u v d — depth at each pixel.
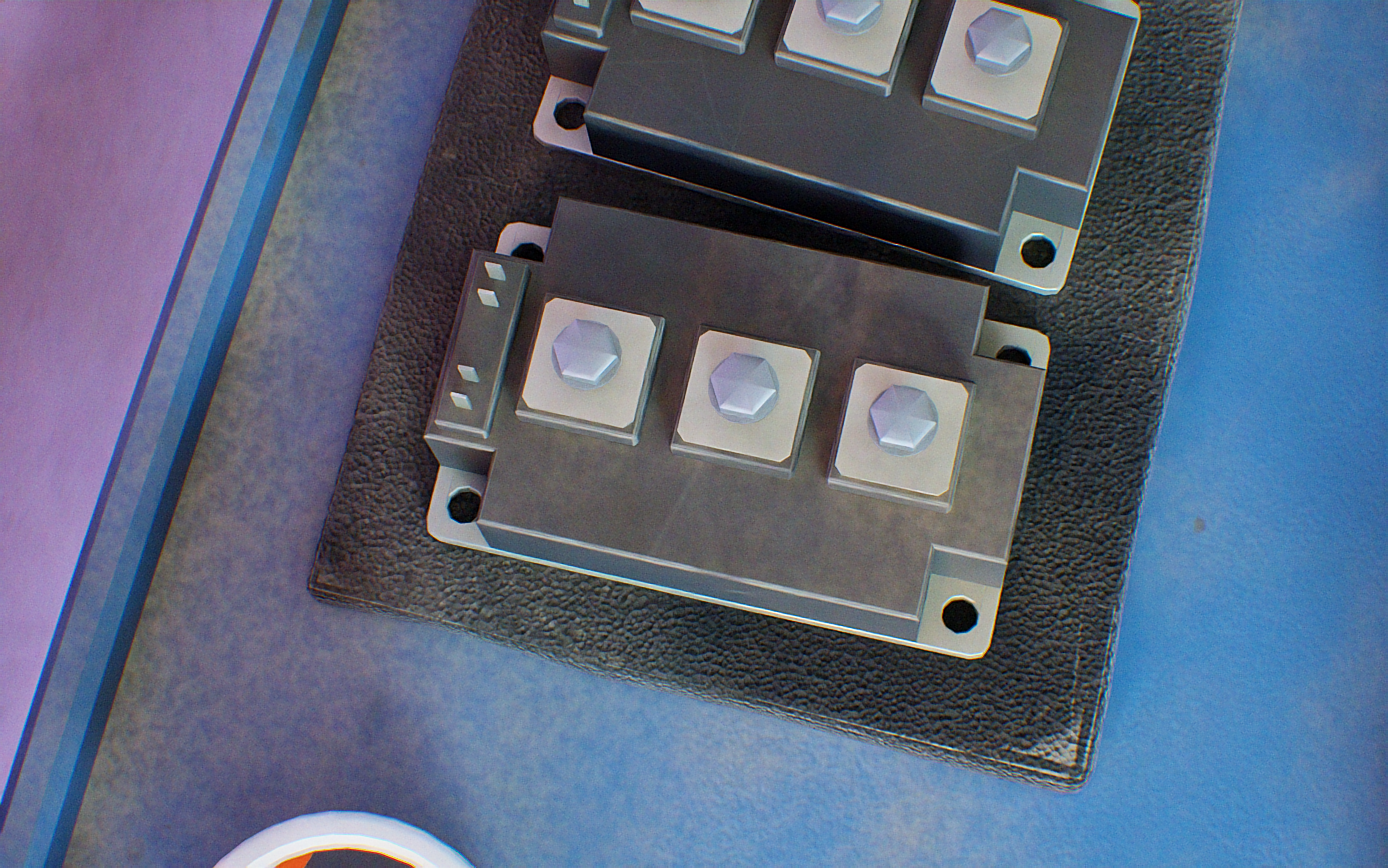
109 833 0.475
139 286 0.689
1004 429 0.450
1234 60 0.504
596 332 0.444
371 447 0.481
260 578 0.487
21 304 0.609
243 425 0.495
